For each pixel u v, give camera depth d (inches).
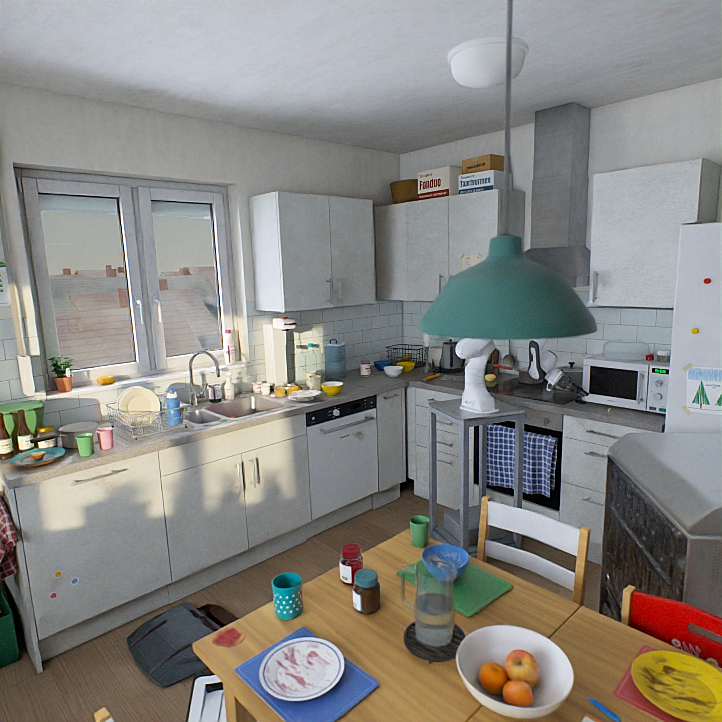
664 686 46.52
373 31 80.52
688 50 91.74
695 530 62.72
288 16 74.92
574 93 113.27
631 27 81.95
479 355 113.55
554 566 71.27
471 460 137.78
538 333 34.99
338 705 45.87
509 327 35.15
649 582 75.27
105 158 110.28
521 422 113.02
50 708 83.72
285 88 104.51
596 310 131.03
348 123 131.15
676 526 65.87
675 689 46.16
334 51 87.47
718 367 91.17
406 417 153.36
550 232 127.06
